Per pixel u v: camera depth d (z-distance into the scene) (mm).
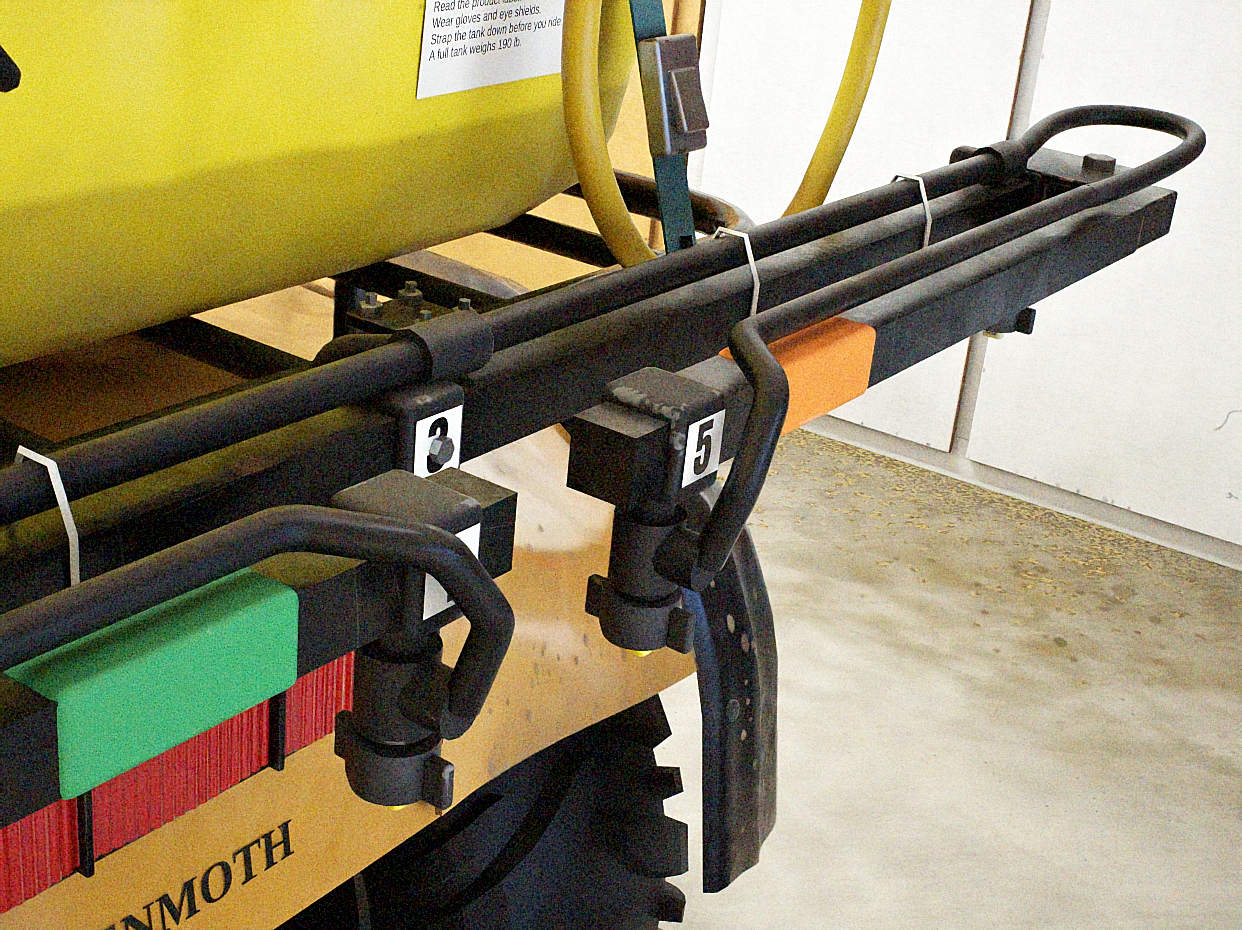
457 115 754
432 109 737
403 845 1134
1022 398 2816
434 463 559
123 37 596
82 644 397
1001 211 910
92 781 391
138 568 401
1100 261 877
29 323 610
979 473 2918
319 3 670
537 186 845
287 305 1021
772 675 1168
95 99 597
